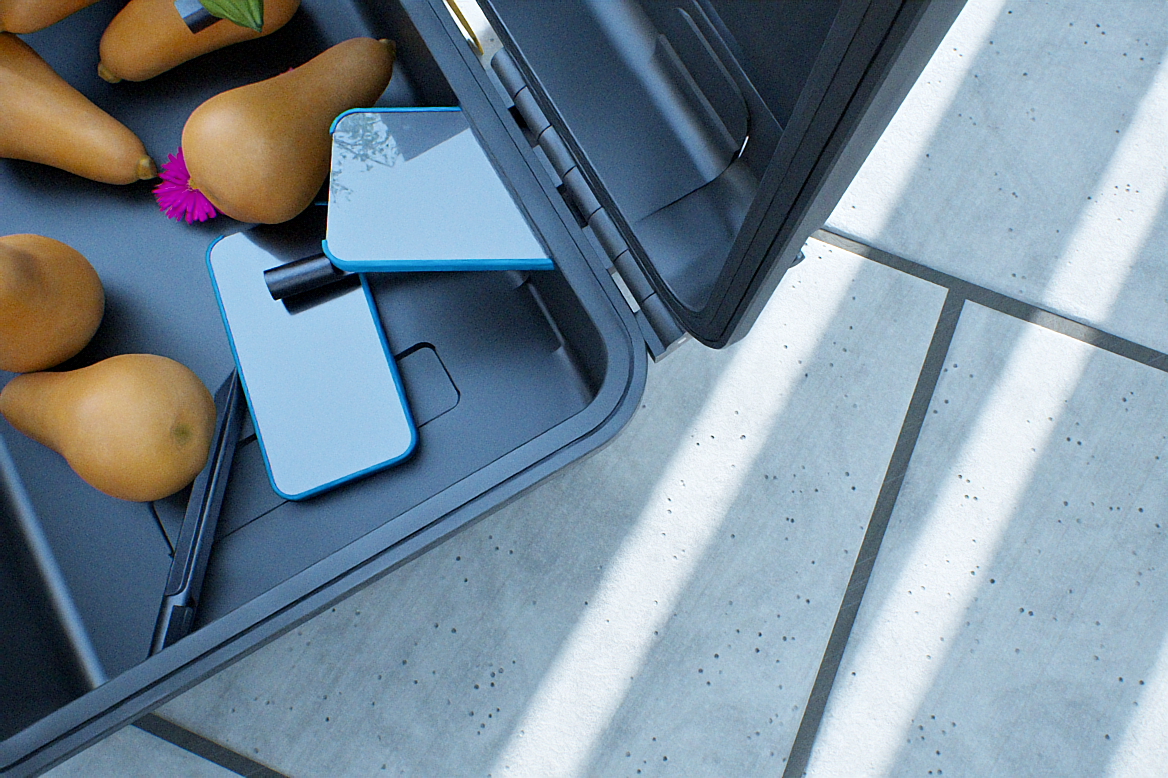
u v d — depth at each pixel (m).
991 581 0.478
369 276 0.514
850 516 0.487
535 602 0.480
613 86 0.388
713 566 0.482
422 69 0.479
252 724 0.469
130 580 0.479
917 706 0.465
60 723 0.362
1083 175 0.528
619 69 0.390
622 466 0.495
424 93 0.522
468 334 0.506
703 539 0.486
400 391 0.484
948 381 0.503
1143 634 0.471
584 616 0.478
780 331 0.510
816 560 0.482
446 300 0.510
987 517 0.486
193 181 0.515
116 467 0.424
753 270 0.285
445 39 0.426
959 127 0.536
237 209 0.473
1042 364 0.504
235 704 0.471
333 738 0.467
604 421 0.389
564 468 0.384
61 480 0.492
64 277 0.456
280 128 0.462
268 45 0.548
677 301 0.365
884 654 0.471
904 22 0.171
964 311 0.512
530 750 0.464
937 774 0.458
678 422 0.500
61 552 0.483
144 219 0.524
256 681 0.474
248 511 0.490
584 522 0.489
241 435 0.495
